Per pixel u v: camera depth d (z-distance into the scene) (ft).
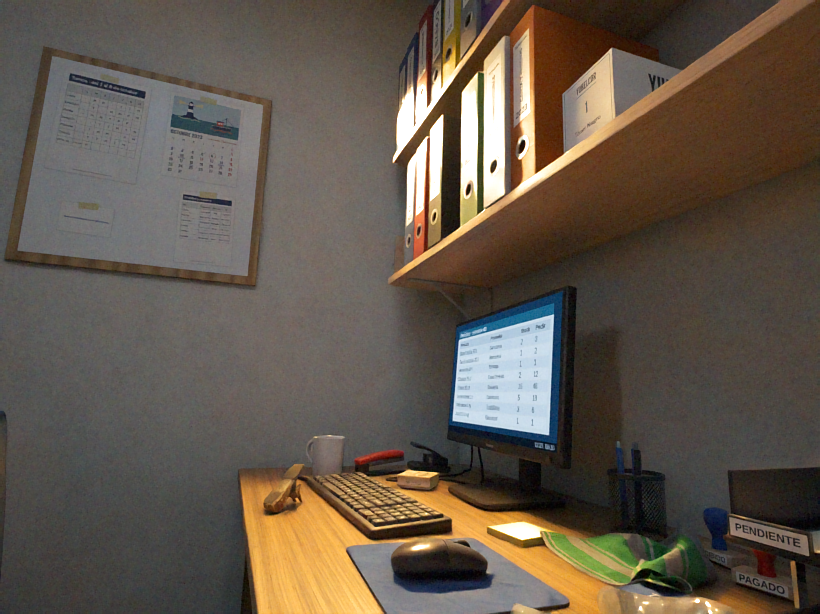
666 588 1.599
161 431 4.120
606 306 3.262
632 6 2.911
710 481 2.460
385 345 4.971
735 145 2.017
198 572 4.061
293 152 4.927
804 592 1.209
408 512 2.444
